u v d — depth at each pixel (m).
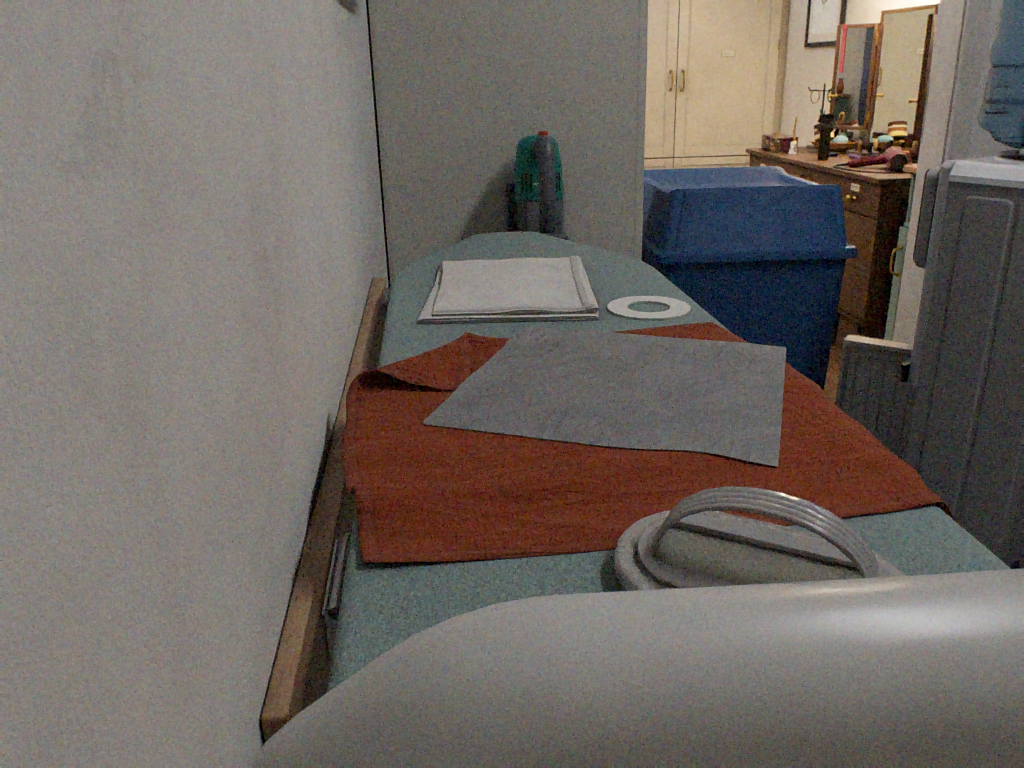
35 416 0.189
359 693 0.104
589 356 0.743
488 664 0.098
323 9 0.800
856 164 3.167
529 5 1.455
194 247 0.325
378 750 0.097
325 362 0.677
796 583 0.112
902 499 0.483
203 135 0.347
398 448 0.561
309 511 0.555
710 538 0.427
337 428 0.691
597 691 0.096
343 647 0.374
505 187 1.569
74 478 0.207
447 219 1.580
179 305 0.302
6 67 0.184
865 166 3.166
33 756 0.177
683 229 1.970
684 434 0.578
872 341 2.035
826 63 4.120
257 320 0.432
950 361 1.650
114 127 0.248
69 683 0.197
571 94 1.518
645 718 0.096
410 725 0.097
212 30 0.371
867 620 0.104
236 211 0.399
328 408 0.678
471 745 0.095
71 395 0.209
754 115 4.654
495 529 0.466
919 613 0.105
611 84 1.519
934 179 1.607
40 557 0.187
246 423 0.394
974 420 1.639
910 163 3.291
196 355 0.320
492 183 1.563
